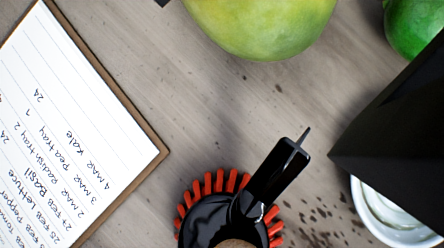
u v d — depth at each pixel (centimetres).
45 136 32.7
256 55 24.6
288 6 21.8
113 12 32.7
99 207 32.4
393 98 6.1
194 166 32.2
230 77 31.7
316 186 31.2
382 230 28.7
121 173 32.1
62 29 32.4
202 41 31.9
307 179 31.3
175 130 32.3
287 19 22.2
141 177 32.3
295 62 31.2
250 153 31.7
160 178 32.6
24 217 33.2
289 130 31.3
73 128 32.5
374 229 28.4
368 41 30.5
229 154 31.9
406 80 5.7
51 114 32.6
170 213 32.5
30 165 33.0
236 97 31.7
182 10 32.0
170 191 32.5
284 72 31.3
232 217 27.6
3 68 33.1
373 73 30.5
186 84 32.1
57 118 32.6
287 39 23.3
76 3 33.0
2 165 33.3
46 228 33.0
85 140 32.4
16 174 33.1
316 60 31.0
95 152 32.3
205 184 30.9
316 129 31.1
